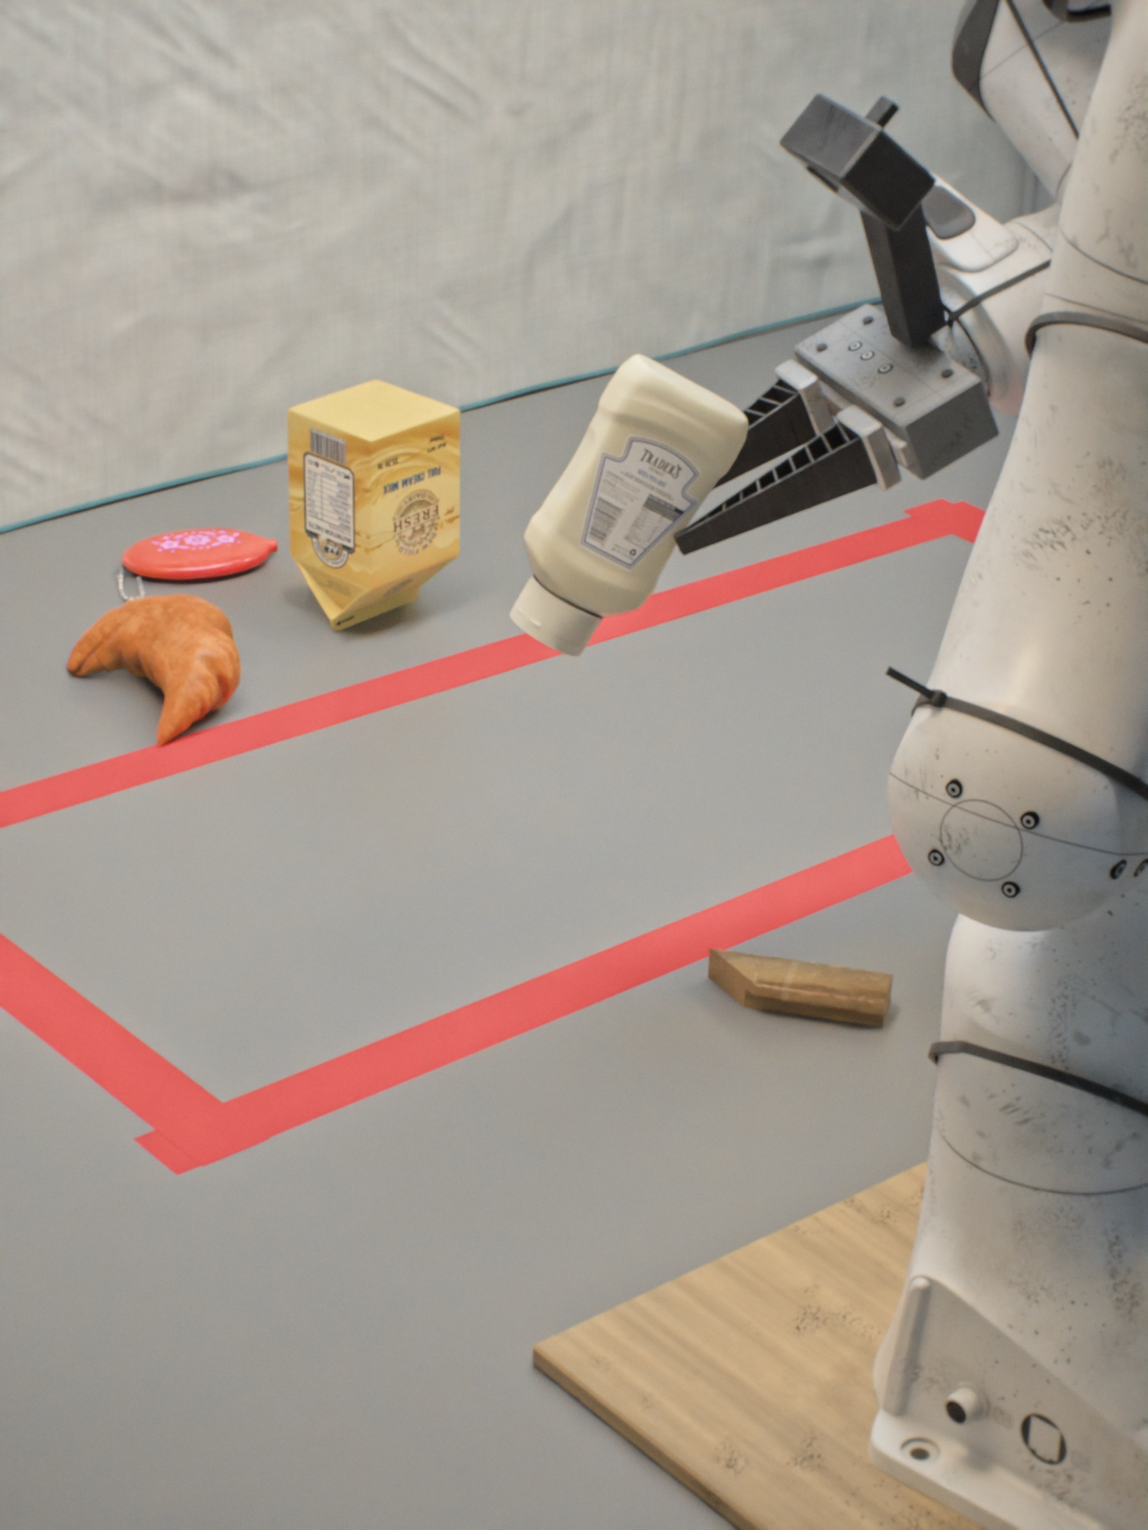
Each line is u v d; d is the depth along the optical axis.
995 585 1.201
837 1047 1.698
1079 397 1.172
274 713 2.035
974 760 1.172
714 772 1.975
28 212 2.203
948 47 2.699
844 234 2.710
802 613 2.186
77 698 2.049
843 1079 1.671
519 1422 1.418
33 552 2.253
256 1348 1.461
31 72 2.164
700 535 1.602
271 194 2.321
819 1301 1.482
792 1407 1.413
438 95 2.386
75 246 2.238
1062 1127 1.302
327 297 2.391
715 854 1.883
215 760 1.976
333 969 1.759
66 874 1.847
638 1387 1.423
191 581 2.214
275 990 1.738
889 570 2.254
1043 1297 1.326
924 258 1.601
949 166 2.753
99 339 2.279
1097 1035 1.284
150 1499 1.367
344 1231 1.543
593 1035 1.704
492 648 2.127
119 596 2.189
